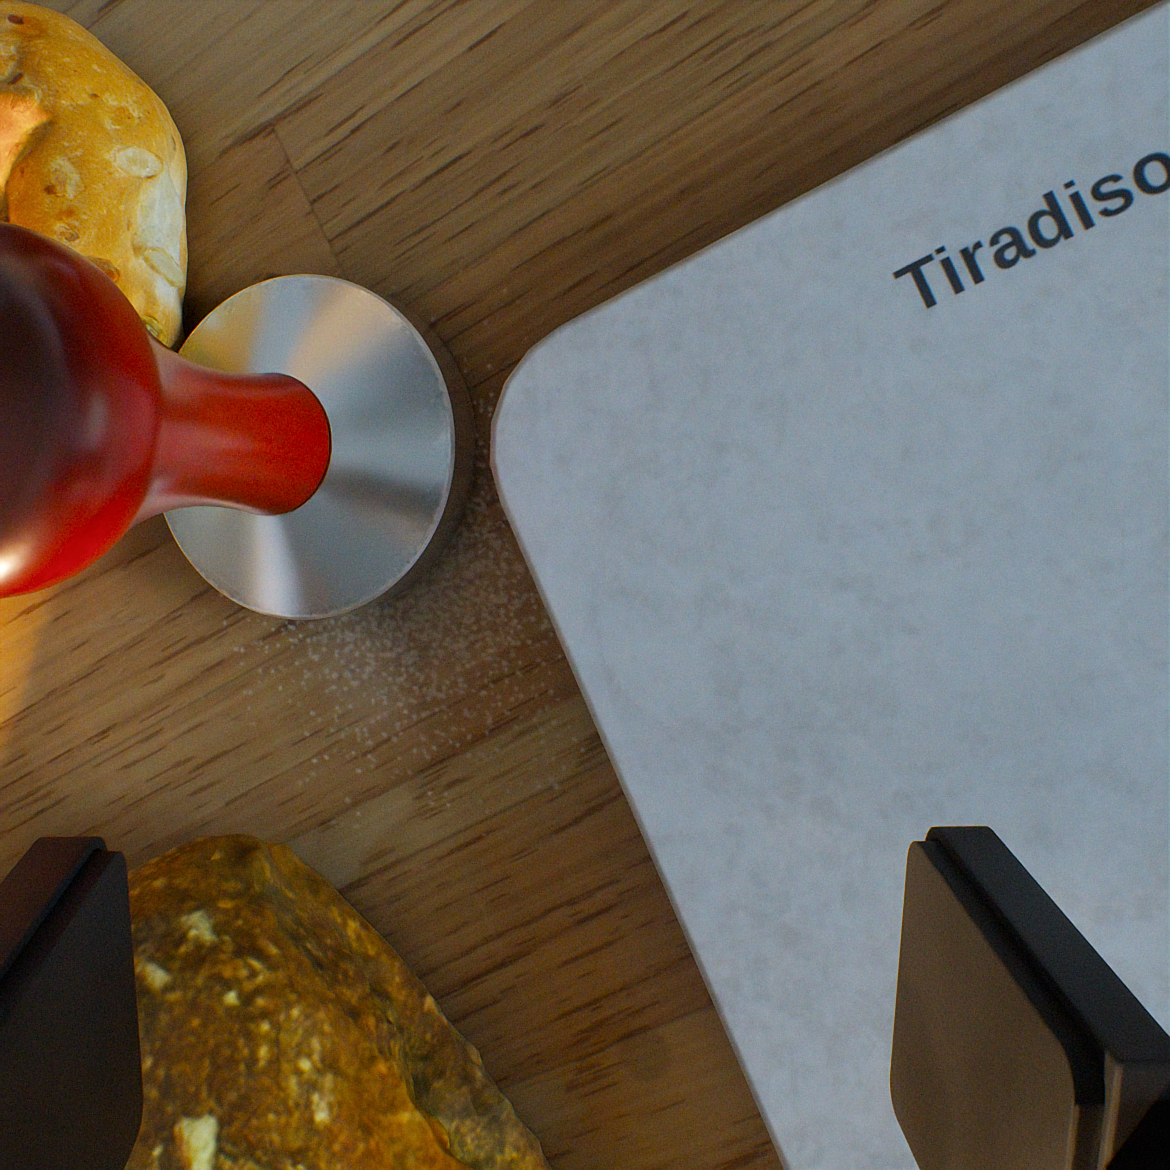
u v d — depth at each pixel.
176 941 0.185
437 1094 0.200
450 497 0.207
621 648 0.189
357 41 0.220
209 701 0.233
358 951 0.208
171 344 0.223
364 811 0.223
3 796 0.248
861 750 0.178
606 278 0.207
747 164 0.199
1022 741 0.171
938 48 0.189
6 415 0.136
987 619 0.172
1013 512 0.171
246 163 0.227
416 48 0.216
